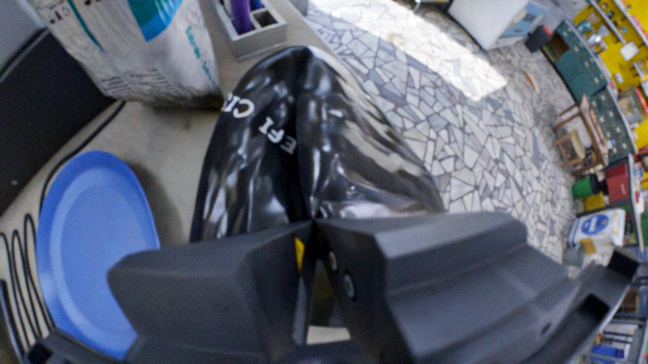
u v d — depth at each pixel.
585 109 1.109
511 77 1.686
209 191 0.107
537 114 1.603
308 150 0.097
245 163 0.108
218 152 0.111
